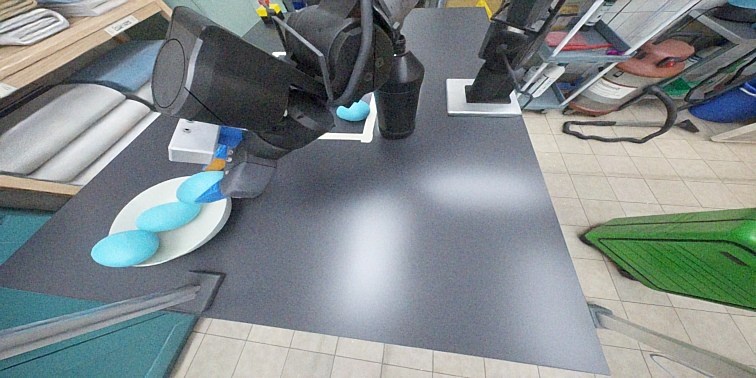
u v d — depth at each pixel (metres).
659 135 1.243
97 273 0.308
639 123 1.263
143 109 0.725
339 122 0.458
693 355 0.497
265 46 0.681
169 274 0.301
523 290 0.264
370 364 0.754
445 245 0.300
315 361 0.767
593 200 1.045
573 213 1.014
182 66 0.094
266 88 0.120
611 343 0.746
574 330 0.240
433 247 0.300
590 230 0.965
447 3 1.275
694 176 1.083
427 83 0.517
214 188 0.215
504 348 0.235
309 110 0.165
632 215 0.992
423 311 0.258
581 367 0.223
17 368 0.422
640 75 0.990
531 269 0.277
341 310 0.264
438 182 0.359
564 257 0.282
